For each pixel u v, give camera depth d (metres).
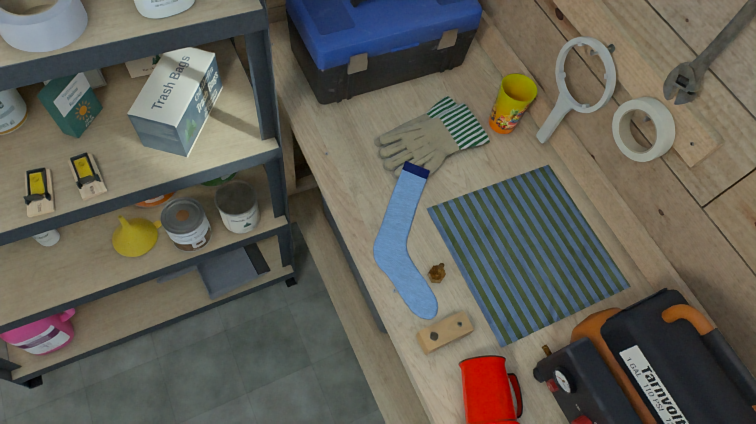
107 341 1.636
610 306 1.046
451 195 1.122
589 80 1.067
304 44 1.111
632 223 1.066
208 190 1.502
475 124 1.189
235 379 1.742
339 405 1.744
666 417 0.755
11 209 1.009
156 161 1.096
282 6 1.293
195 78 1.073
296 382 1.761
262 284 1.782
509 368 0.962
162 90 1.049
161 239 1.416
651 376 0.755
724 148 0.847
